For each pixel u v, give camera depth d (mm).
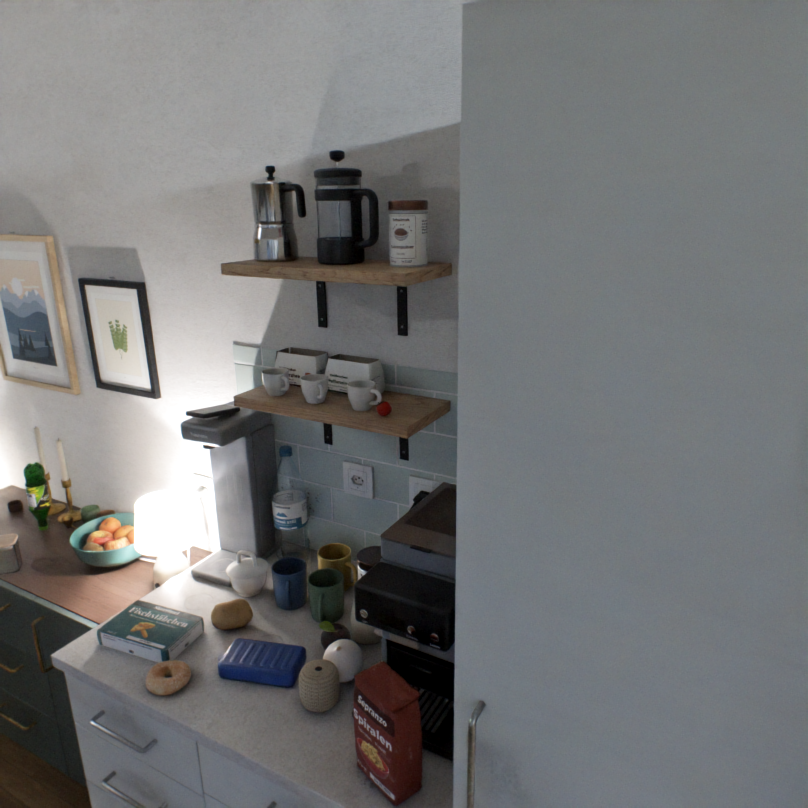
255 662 1321
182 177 1684
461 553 800
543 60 606
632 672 728
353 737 1180
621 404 655
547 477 716
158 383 1938
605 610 724
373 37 1332
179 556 1824
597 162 606
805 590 616
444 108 1298
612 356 647
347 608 1546
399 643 1264
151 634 1408
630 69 573
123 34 1655
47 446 2334
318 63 1408
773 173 542
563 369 675
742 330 584
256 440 1655
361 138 1405
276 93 1480
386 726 1010
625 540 691
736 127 546
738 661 666
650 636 706
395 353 1508
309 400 1452
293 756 1142
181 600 1586
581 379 668
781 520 610
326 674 1227
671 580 678
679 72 555
